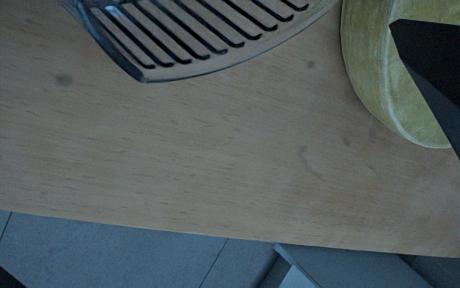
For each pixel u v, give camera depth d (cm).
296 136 31.0
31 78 22.2
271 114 29.4
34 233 144.5
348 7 27.7
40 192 24.7
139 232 162.0
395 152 36.1
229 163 29.5
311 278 183.5
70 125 24.0
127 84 24.5
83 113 24.1
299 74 29.1
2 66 21.4
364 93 29.7
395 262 227.2
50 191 25.0
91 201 26.3
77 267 156.6
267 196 32.0
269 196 32.1
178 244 171.7
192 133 27.4
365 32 27.3
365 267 209.6
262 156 30.4
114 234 157.9
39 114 23.1
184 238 171.8
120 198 27.1
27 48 21.5
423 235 42.7
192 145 27.8
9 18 20.6
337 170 34.0
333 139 32.6
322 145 32.3
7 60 21.3
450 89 5.3
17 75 21.8
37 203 24.9
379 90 28.6
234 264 188.5
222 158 29.1
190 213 29.7
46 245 148.1
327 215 35.5
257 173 30.8
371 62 27.8
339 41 29.4
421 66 6.2
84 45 22.7
